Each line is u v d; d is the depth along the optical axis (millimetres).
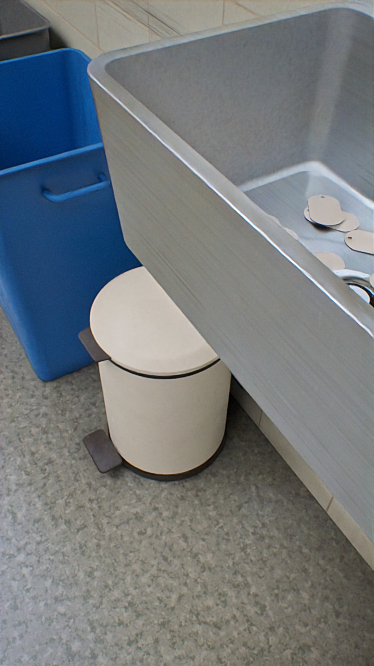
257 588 1011
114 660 933
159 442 1038
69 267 1087
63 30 1316
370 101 492
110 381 968
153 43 421
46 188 938
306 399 314
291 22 464
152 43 421
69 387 1295
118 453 1138
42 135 1260
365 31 474
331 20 482
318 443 326
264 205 525
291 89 505
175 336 894
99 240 1078
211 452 1141
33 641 950
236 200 293
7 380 1306
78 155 925
